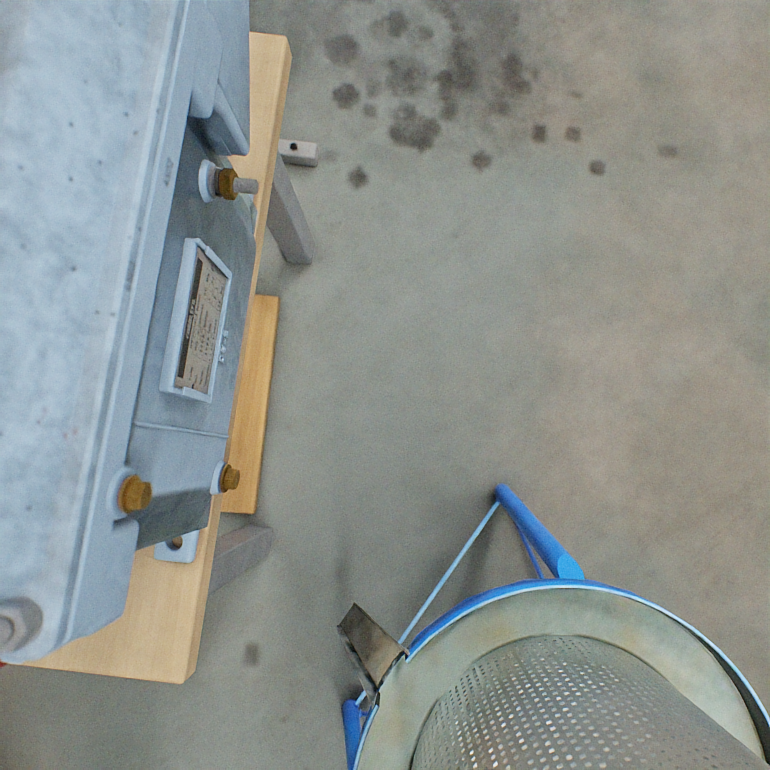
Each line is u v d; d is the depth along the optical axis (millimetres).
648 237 988
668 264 981
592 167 1004
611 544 914
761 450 938
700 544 916
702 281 978
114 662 457
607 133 1014
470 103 1018
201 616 481
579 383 950
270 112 525
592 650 462
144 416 308
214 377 383
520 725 361
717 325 967
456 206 991
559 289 973
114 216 242
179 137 276
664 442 938
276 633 889
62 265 222
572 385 950
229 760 863
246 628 889
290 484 921
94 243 236
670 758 292
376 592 899
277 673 881
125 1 242
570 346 959
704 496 927
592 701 363
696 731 329
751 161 1010
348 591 899
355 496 920
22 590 221
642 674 426
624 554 912
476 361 953
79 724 867
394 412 940
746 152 1012
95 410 231
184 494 383
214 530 490
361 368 949
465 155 1004
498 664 466
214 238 381
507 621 500
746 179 1005
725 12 1050
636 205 995
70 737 864
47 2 209
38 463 218
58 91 214
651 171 1005
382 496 920
